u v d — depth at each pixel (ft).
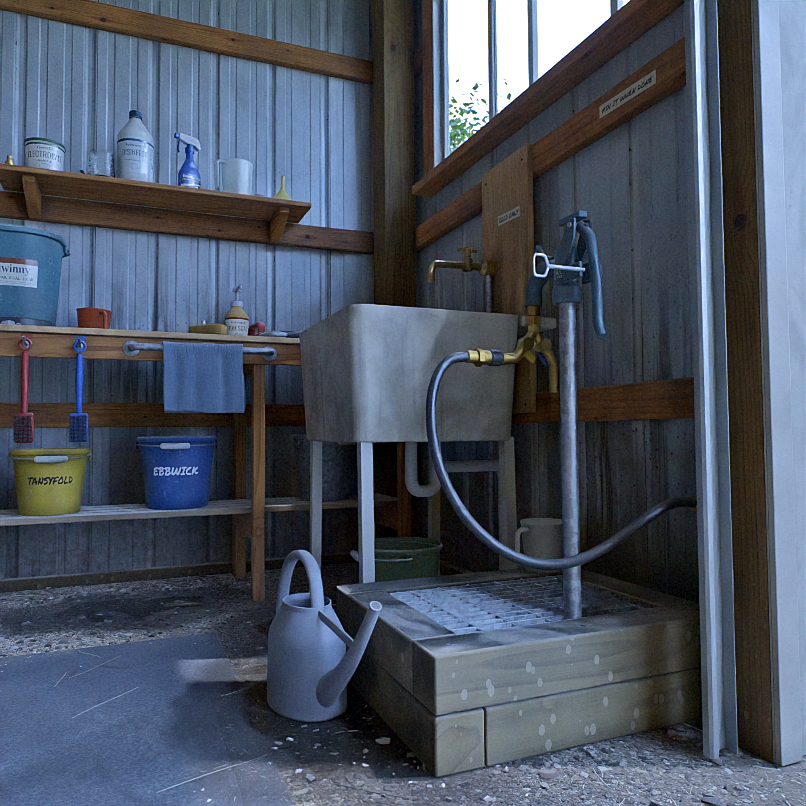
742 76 3.850
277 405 8.949
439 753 3.488
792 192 3.856
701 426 3.739
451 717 3.524
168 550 8.492
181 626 6.249
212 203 8.329
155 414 8.361
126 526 8.314
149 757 3.731
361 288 9.621
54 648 5.685
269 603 7.116
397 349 5.543
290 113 9.333
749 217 3.797
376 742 3.884
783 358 3.715
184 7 8.836
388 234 9.168
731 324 3.903
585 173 6.104
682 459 5.007
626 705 3.956
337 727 4.085
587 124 5.874
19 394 7.953
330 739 3.926
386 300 9.115
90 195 8.020
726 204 3.944
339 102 9.624
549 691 3.758
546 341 4.774
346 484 8.053
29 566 7.886
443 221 8.521
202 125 8.861
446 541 8.654
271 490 9.063
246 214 8.757
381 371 5.492
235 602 7.118
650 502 5.309
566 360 4.369
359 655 3.824
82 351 6.471
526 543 5.613
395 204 9.227
